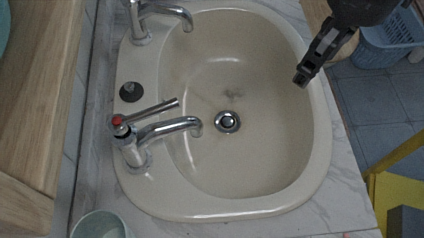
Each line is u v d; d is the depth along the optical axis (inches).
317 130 21.90
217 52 31.95
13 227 4.33
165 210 19.04
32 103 5.80
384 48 58.30
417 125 60.38
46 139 5.43
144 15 23.24
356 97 63.64
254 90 30.73
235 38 30.90
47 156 5.31
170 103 15.82
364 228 18.93
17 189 4.34
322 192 20.05
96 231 17.41
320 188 20.18
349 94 64.01
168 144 24.25
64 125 6.09
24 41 6.58
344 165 20.98
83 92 21.12
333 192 20.05
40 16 6.96
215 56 32.09
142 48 25.64
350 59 68.72
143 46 25.75
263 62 30.74
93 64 22.82
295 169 23.38
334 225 19.02
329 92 23.99
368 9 12.69
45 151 5.32
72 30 6.93
